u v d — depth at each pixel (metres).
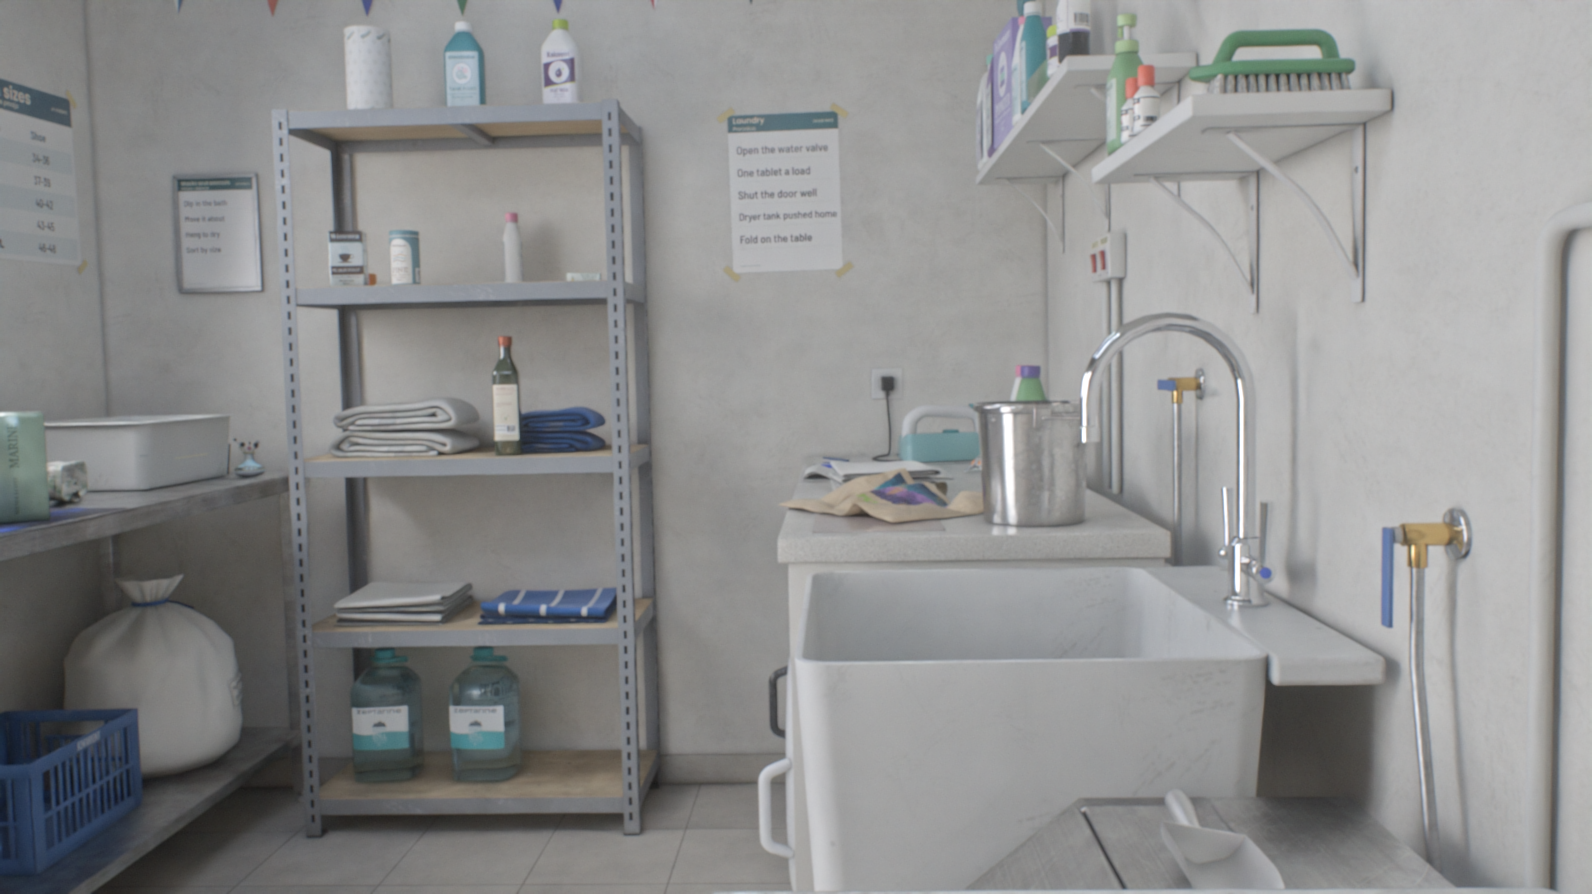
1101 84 2.047
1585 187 0.941
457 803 3.129
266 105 3.423
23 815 2.436
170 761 3.001
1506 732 1.068
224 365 3.475
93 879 2.438
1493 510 1.082
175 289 3.466
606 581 3.475
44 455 2.327
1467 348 1.122
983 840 1.305
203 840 3.146
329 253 3.149
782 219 3.390
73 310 3.347
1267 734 1.676
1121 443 2.517
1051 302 3.315
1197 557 1.992
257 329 3.465
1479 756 1.114
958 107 3.354
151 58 3.426
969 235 3.375
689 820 3.211
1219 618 1.467
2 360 3.060
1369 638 1.344
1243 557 1.523
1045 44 2.348
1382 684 1.313
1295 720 1.570
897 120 3.362
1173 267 2.101
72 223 3.348
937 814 1.303
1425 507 1.209
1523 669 1.039
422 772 3.326
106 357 3.486
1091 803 1.207
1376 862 1.055
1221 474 1.857
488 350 3.445
